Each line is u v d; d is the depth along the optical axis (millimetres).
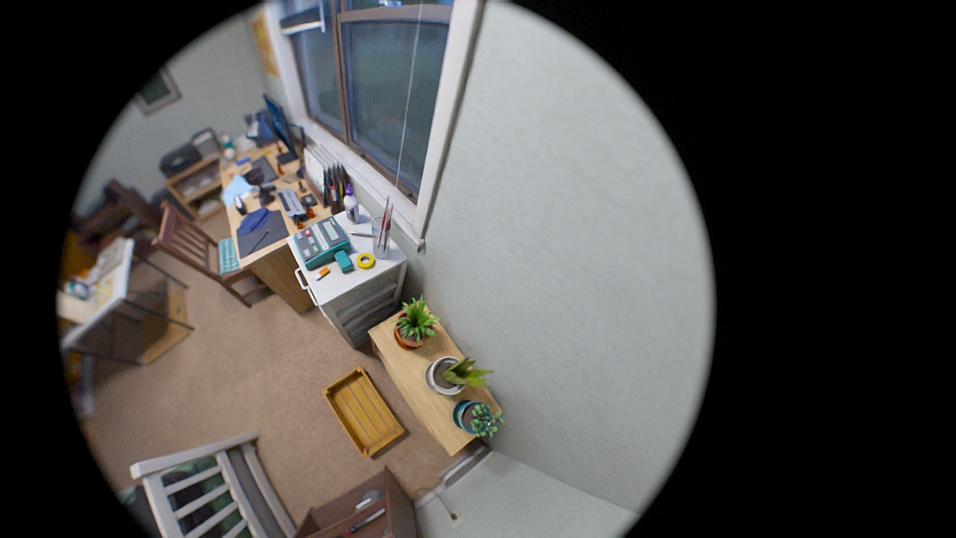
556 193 254
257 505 822
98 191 1084
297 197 1021
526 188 295
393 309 1175
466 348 820
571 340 354
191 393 1231
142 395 1169
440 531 706
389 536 487
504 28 151
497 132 276
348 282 677
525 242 357
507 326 529
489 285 519
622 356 257
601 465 363
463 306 687
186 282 1625
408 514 788
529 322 448
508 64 186
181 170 1352
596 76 118
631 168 147
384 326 888
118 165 1092
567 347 370
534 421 596
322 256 666
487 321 604
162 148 1301
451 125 336
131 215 1466
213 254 1762
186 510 446
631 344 236
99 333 1344
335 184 929
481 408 631
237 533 555
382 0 281
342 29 441
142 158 1225
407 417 1260
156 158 1327
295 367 1368
